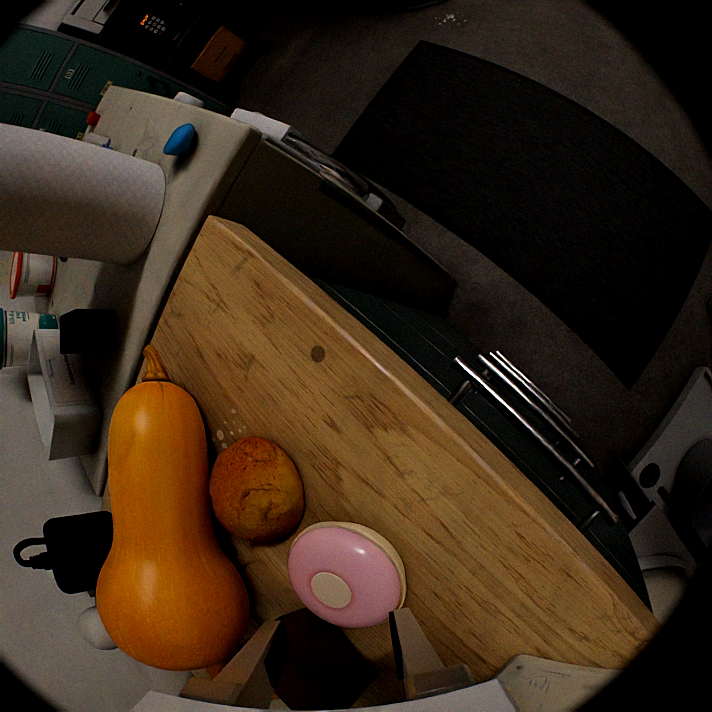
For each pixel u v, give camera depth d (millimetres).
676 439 560
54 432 358
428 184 1000
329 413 197
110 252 317
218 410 247
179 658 149
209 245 252
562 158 754
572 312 783
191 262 264
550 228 804
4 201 190
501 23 765
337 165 533
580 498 317
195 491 211
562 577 121
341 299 395
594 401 750
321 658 165
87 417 389
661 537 350
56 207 235
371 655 179
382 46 1049
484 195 906
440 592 158
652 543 361
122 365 372
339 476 194
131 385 372
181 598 168
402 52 1006
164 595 165
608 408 724
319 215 405
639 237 644
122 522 186
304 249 430
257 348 226
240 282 234
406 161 1035
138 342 349
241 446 216
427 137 988
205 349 254
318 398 201
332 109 1188
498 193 881
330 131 1196
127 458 195
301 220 391
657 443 584
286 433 214
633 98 554
